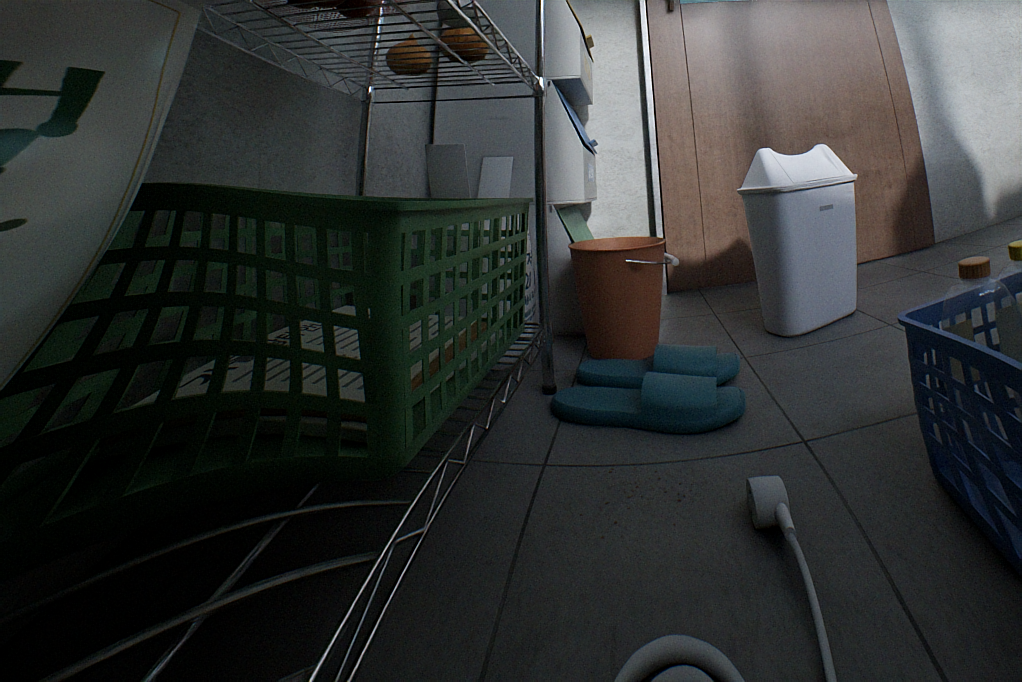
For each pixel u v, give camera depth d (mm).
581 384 571
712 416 408
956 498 252
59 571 277
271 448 214
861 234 1189
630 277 697
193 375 263
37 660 255
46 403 206
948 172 1287
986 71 1413
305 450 211
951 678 192
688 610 206
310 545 259
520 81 712
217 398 202
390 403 208
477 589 223
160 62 213
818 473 294
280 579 155
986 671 196
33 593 272
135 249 229
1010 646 203
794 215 753
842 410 394
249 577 251
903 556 227
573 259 749
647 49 1403
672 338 772
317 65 567
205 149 366
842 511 253
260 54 477
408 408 218
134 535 298
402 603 222
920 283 828
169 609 251
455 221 344
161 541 287
